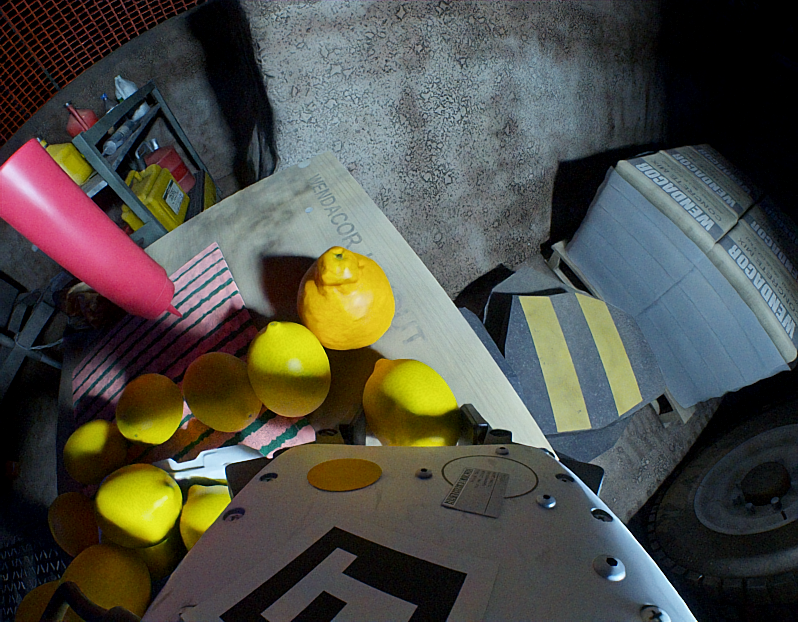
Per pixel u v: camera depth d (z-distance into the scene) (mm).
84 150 439
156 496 106
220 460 145
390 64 632
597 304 735
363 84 656
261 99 771
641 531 620
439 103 778
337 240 270
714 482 487
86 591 54
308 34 487
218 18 1163
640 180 597
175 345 230
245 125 1573
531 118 882
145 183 980
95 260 132
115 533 85
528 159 973
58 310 1562
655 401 813
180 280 271
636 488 699
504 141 913
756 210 507
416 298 228
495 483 60
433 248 1025
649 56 845
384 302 177
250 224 303
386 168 839
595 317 717
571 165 1080
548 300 761
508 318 773
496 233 1083
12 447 962
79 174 582
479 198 991
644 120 1126
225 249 289
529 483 59
